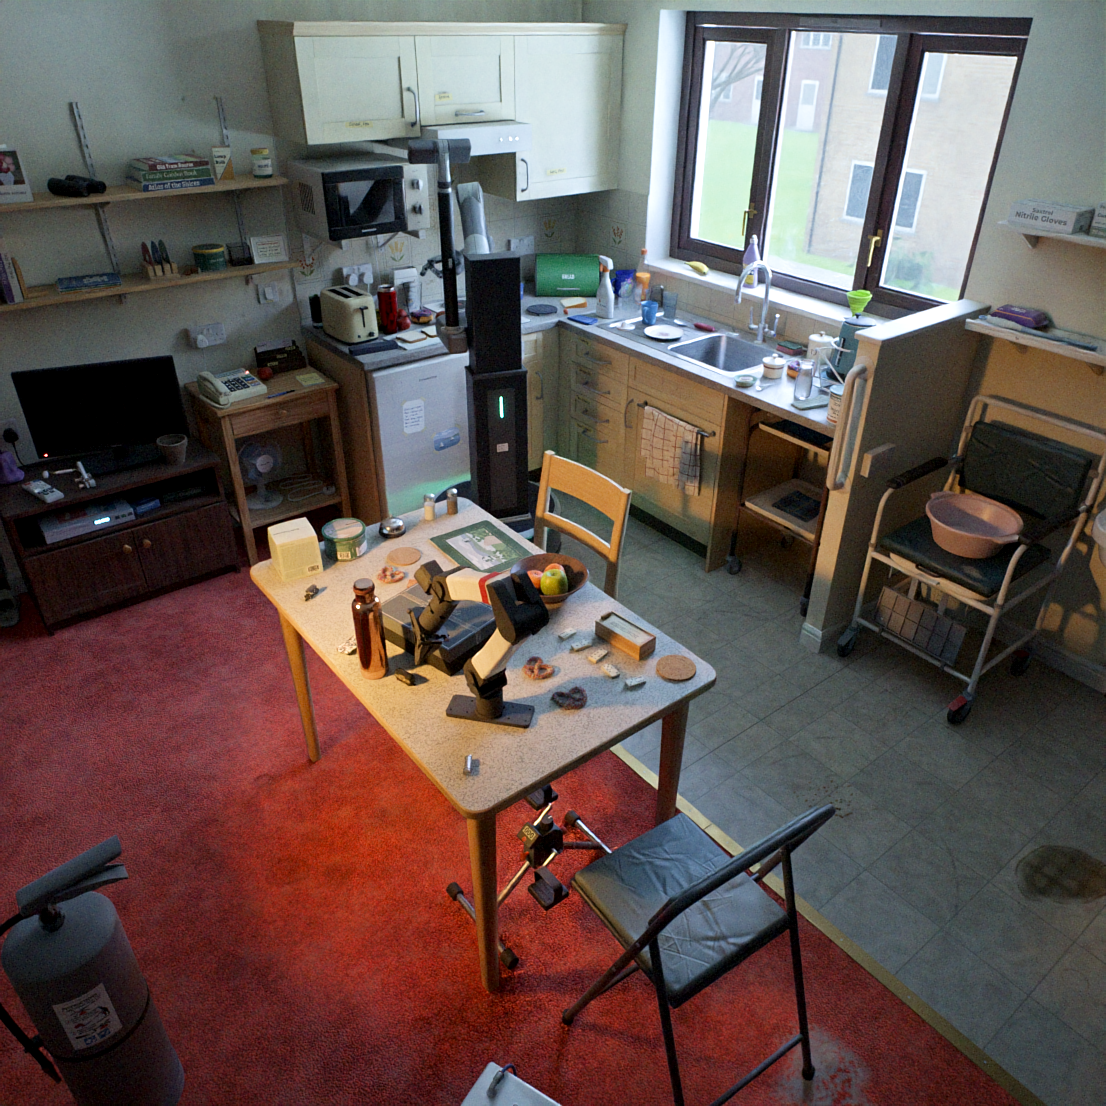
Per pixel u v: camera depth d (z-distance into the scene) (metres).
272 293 3.884
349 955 2.346
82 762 2.922
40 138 3.140
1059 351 2.854
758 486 3.923
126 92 3.243
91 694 3.208
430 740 1.979
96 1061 1.795
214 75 3.398
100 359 3.567
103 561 3.480
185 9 3.250
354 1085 2.064
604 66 4.107
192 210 3.549
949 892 2.542
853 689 3.297
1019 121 2.910
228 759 2.944
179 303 3.667
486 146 3.753
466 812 1.813
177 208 3.512
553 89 3.990
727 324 4.159
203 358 3.823
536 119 4.000
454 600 2.014
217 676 3.304
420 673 2.176
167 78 3.306
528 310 4.245
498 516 3.765
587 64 4.046
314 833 2.688
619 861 2.042
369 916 2.447
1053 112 2.824
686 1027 2.195
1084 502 3.047
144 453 3.603
